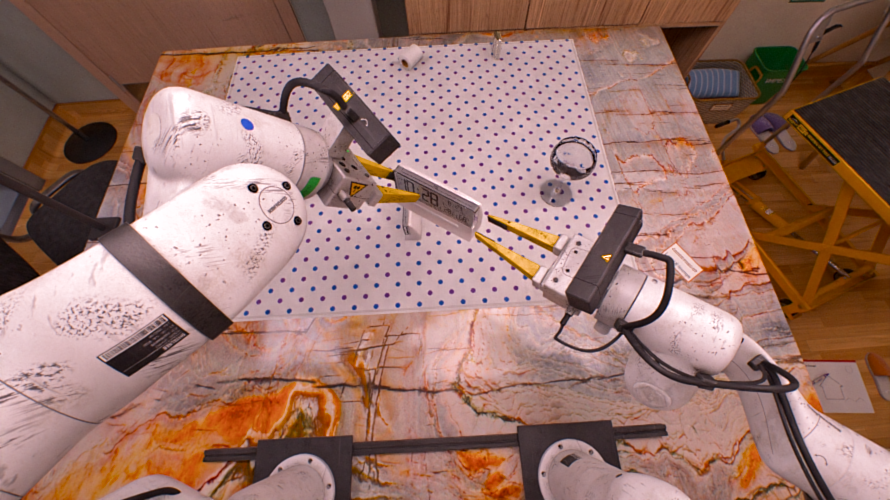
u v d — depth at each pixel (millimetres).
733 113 1892
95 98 1953
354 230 840
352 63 1063
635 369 415
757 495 619
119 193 893
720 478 631
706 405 679
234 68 1064
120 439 669
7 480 149
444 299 770
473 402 689
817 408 673
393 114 980
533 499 602
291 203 247
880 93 1221
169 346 183
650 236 823
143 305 171
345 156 401
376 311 762
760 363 400
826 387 1417
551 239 462
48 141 1916
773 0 1652
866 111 1189
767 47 1846
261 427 676
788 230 1477
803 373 698
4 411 148
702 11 1272
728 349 338
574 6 1235
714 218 839
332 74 359
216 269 195
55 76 1803
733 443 652
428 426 673
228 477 643
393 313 760
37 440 157
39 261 1699
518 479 636
